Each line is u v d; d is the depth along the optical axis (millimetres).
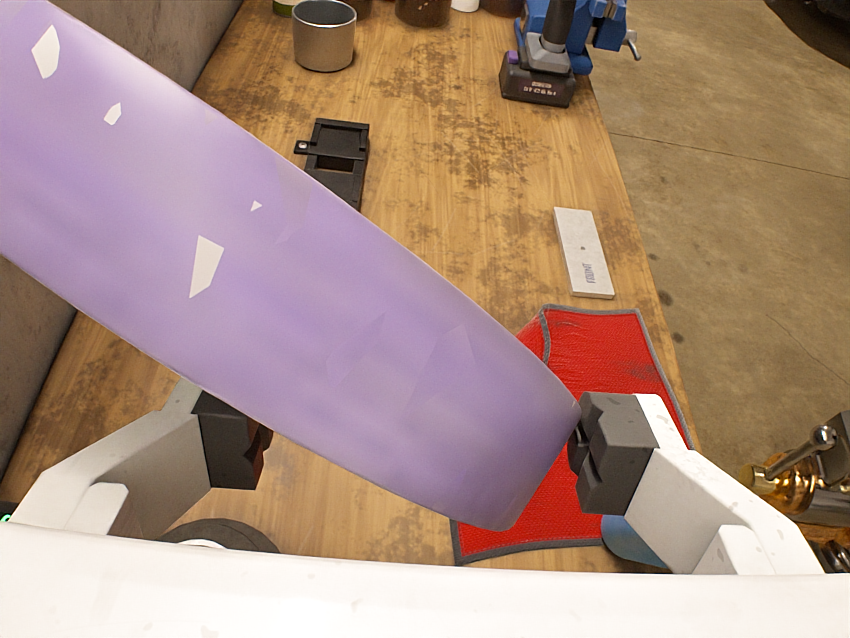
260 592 56
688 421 555
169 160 56
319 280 60
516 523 466
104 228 55
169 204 56
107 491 73
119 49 56
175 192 56
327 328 61
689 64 3156
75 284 54
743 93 3049
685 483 89
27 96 54
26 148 54
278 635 52
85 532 68
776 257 2185
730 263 2114
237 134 57
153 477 85
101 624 51
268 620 54
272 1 967
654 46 3227
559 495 487
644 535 99
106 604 53
